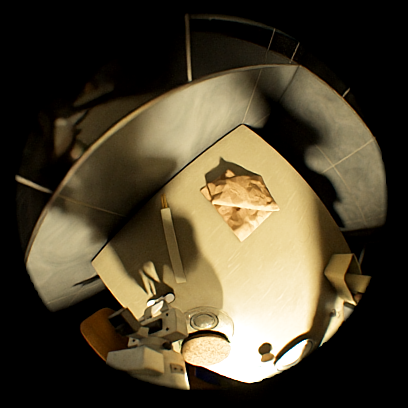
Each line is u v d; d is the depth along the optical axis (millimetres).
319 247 292
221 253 294
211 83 167
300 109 452
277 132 693
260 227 310
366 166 290
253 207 303
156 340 125
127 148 162
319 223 312
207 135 311
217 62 131
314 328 208
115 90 84
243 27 76
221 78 169
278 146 771
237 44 108
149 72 92
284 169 355
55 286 166
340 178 487
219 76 162
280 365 162
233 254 293
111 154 145
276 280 273
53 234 120
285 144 710
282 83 338
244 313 251
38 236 91
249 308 254
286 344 203
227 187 305
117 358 67
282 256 290
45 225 99
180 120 200
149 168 241
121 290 260
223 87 194
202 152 369
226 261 289
